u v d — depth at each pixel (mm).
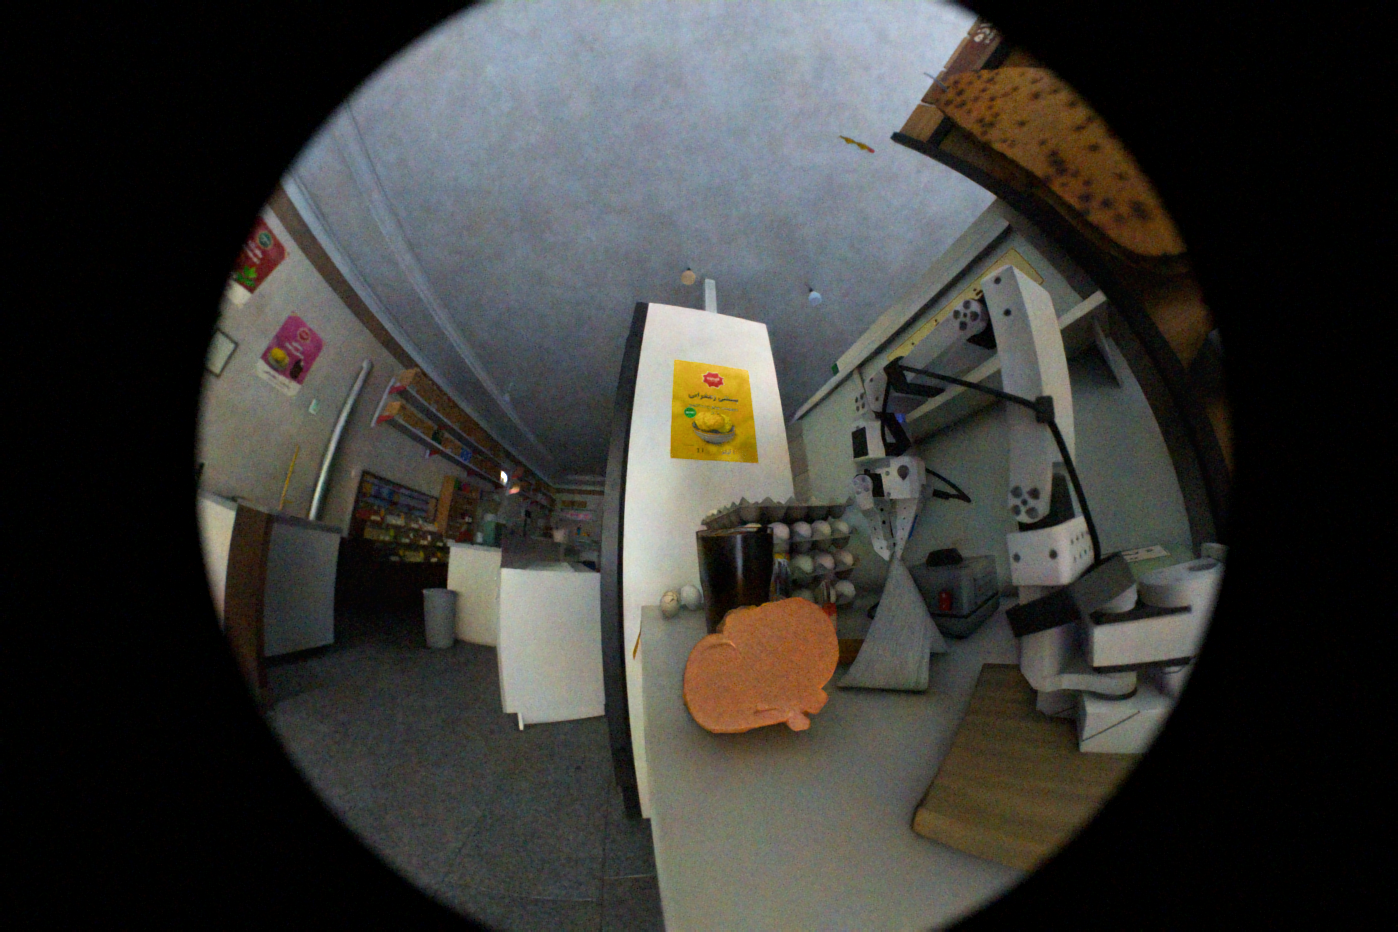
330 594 565
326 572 573
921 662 146
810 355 3305
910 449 446
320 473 926
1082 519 62
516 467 5421
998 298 81
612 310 2477
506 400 3272
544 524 7109
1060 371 71
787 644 160
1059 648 50
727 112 850
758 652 157
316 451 895
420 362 2198
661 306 1004
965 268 294
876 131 823
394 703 461
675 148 1076
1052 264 166
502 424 4312
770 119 881
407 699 534
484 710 727
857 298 2340
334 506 1092
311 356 710
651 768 94
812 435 832
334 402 1051
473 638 1439
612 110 765
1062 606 51
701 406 884
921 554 422
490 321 2241
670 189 1370
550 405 4140
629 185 1298
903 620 171
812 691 131
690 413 863
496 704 808
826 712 140
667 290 2313
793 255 1942
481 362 2825
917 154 881
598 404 4274
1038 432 73
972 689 107
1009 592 243
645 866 224
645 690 190
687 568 698
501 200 1128
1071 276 144
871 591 533
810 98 712
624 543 674
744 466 854
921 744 80
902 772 66
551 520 8204
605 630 581
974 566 211
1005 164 130
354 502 1348
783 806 65
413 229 979
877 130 814
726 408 910
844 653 209
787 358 3380
